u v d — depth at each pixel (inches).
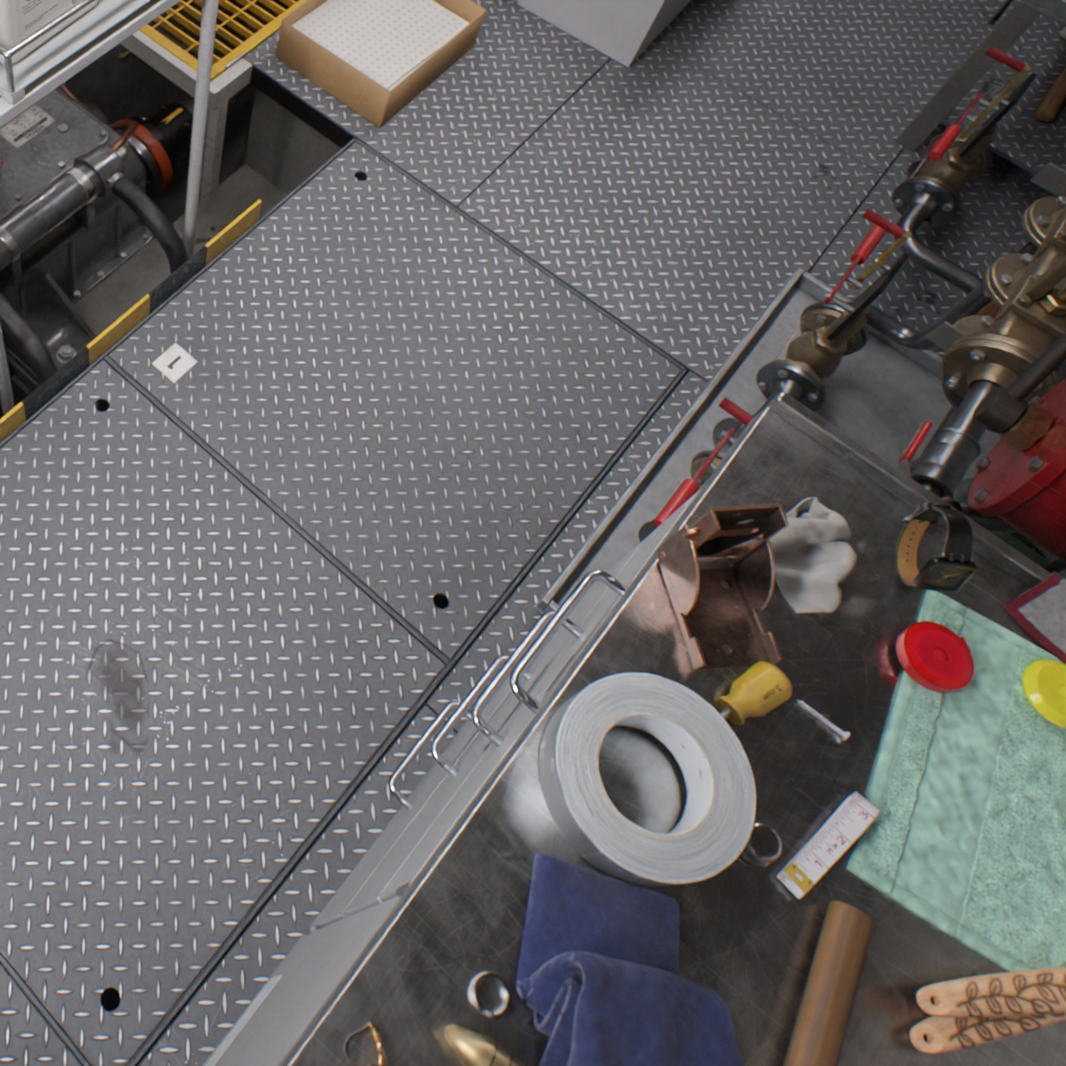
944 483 48.68
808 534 35.18
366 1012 28.83
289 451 74.22
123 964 57.61
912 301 82.38
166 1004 56.68
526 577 69.79
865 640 34.63
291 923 58.85
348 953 36.84
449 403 76.57
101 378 76.96
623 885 30.24
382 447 74.57
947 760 32.54
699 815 30.18
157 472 73.12
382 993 29.08
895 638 34.69
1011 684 33.82
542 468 74.01
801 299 81.18
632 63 95.60
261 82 94.90
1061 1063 28.61
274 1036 38.08
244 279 81.93
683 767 31.90
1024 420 41.06
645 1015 27.77
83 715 64.45
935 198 79.96
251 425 75.23
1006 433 41.51
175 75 94.92
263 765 63.19
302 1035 29.36
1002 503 40.03
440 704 65.33
